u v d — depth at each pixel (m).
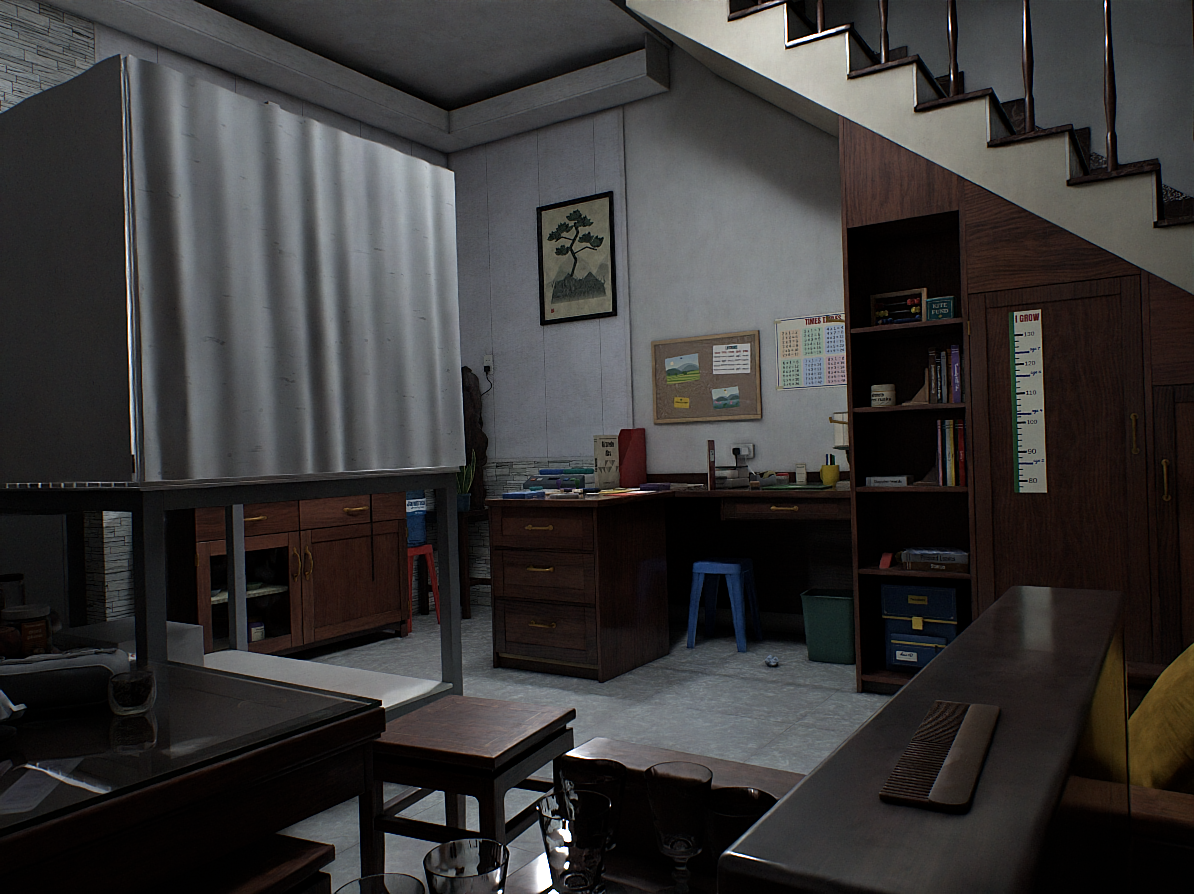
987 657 0.706
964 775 0.451
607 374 5.006
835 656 3.792
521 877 1.175
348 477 2.425
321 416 2.332
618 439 4.776
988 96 3.064
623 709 3.231
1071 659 0.691
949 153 3.136
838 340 4.277
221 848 1.199
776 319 4.450
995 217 3.057
